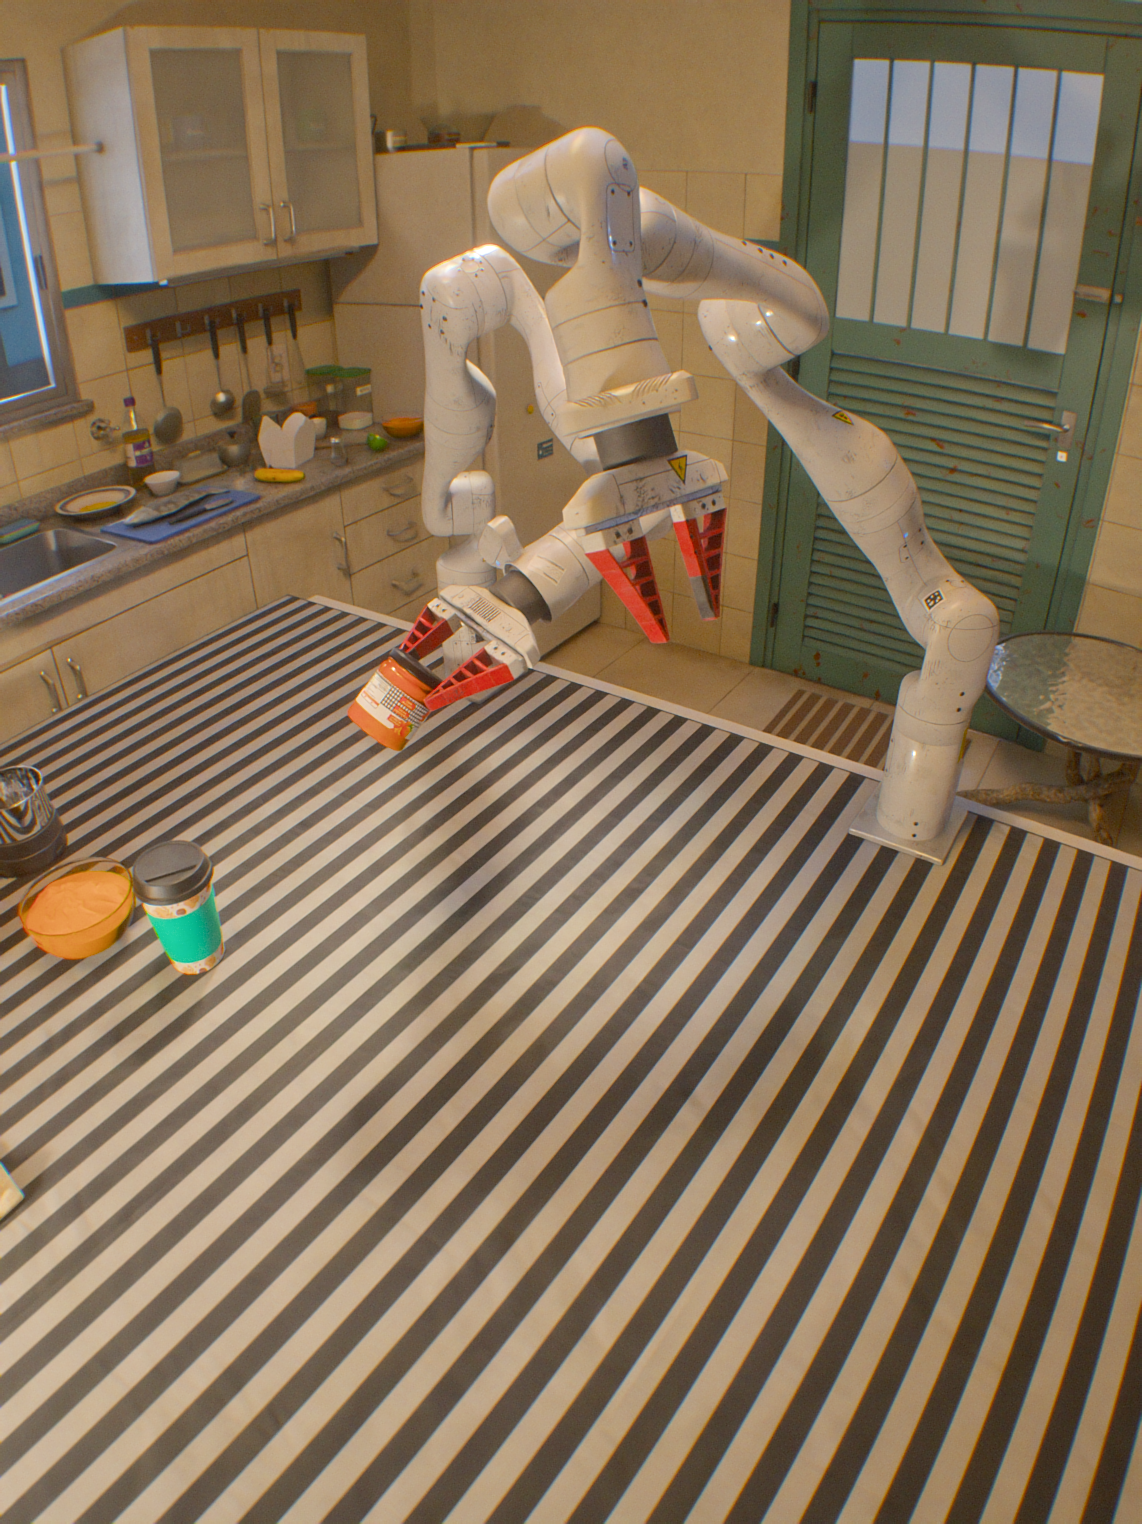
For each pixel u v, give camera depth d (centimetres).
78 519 236.9
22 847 115.0
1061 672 255.4
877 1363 68.1
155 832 124.8
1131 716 236.1
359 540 278.0
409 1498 60.0
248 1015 98.9
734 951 107.0
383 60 277.1
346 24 259.6
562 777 135.0
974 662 107.4
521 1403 66.4
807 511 310.1
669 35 252.2
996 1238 76.6
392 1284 74.5
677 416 318.2
